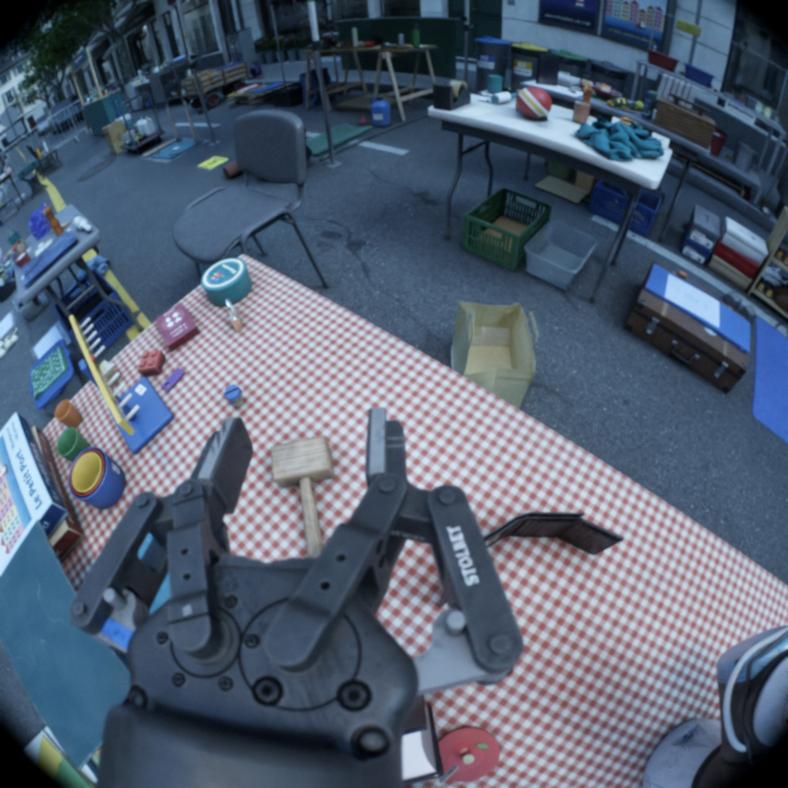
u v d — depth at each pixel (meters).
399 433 0.148
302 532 0.440
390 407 0.534
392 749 0.060
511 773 0.262
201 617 0.078
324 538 0.436
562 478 0.461
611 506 0.434
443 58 3.058
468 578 0.093
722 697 0.178
